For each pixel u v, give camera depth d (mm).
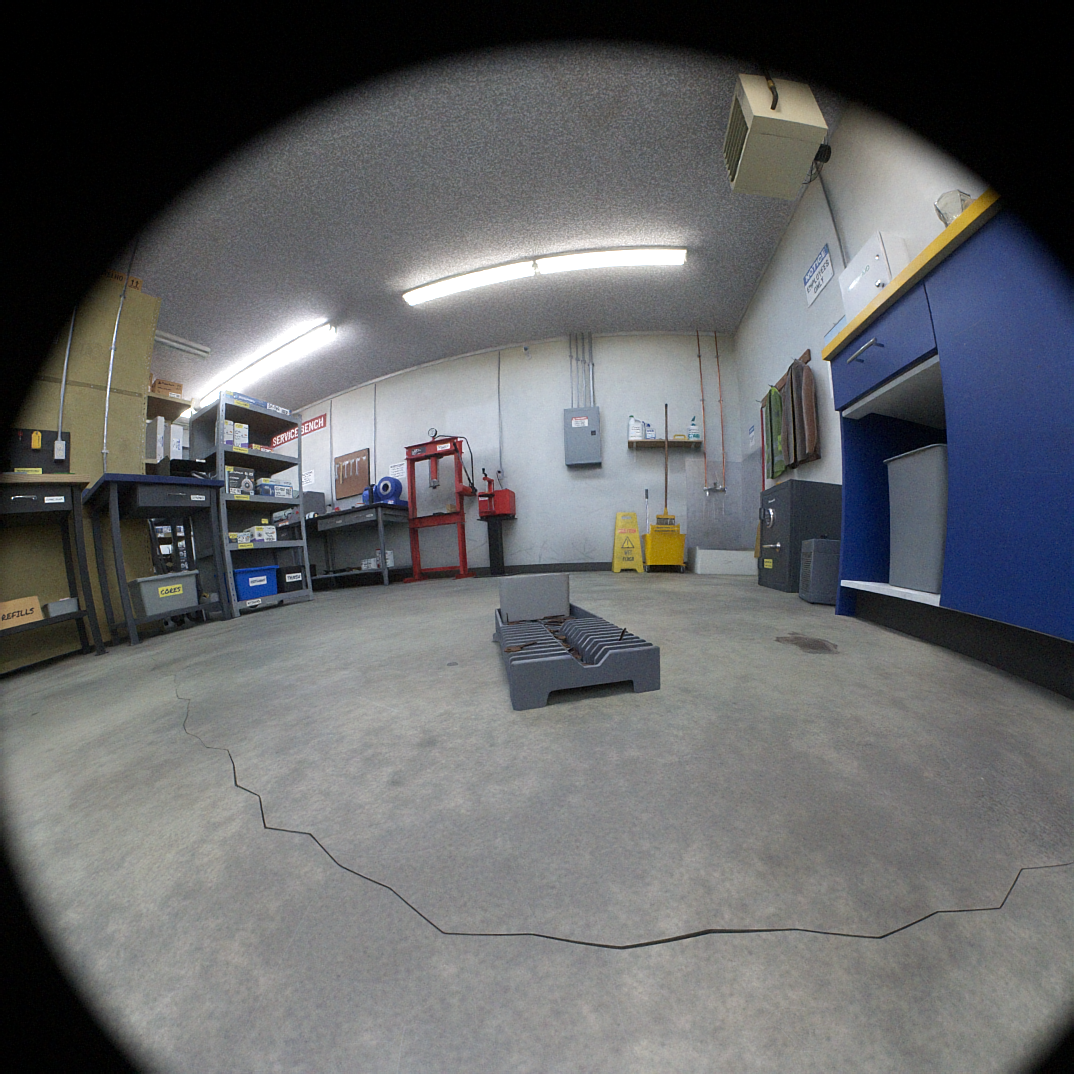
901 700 375
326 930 131
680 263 1827
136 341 793
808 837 194
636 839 212
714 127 698
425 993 110
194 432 1418
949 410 422
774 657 585
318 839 194
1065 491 235
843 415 813
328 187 824
